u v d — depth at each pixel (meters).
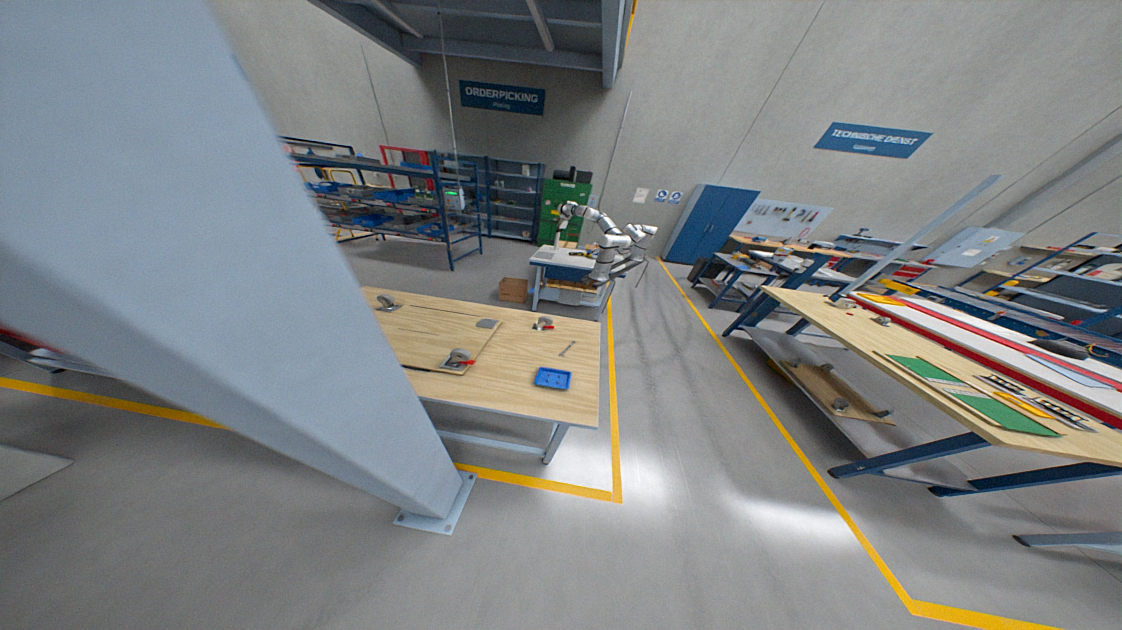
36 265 0.125
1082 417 1.013
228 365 0.207
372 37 3.150
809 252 4.655
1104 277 2.786
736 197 4.222
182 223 0.164
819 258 2.306
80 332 0.176
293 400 0.269
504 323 1.212
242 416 0.281
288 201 0.217
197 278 0.177
